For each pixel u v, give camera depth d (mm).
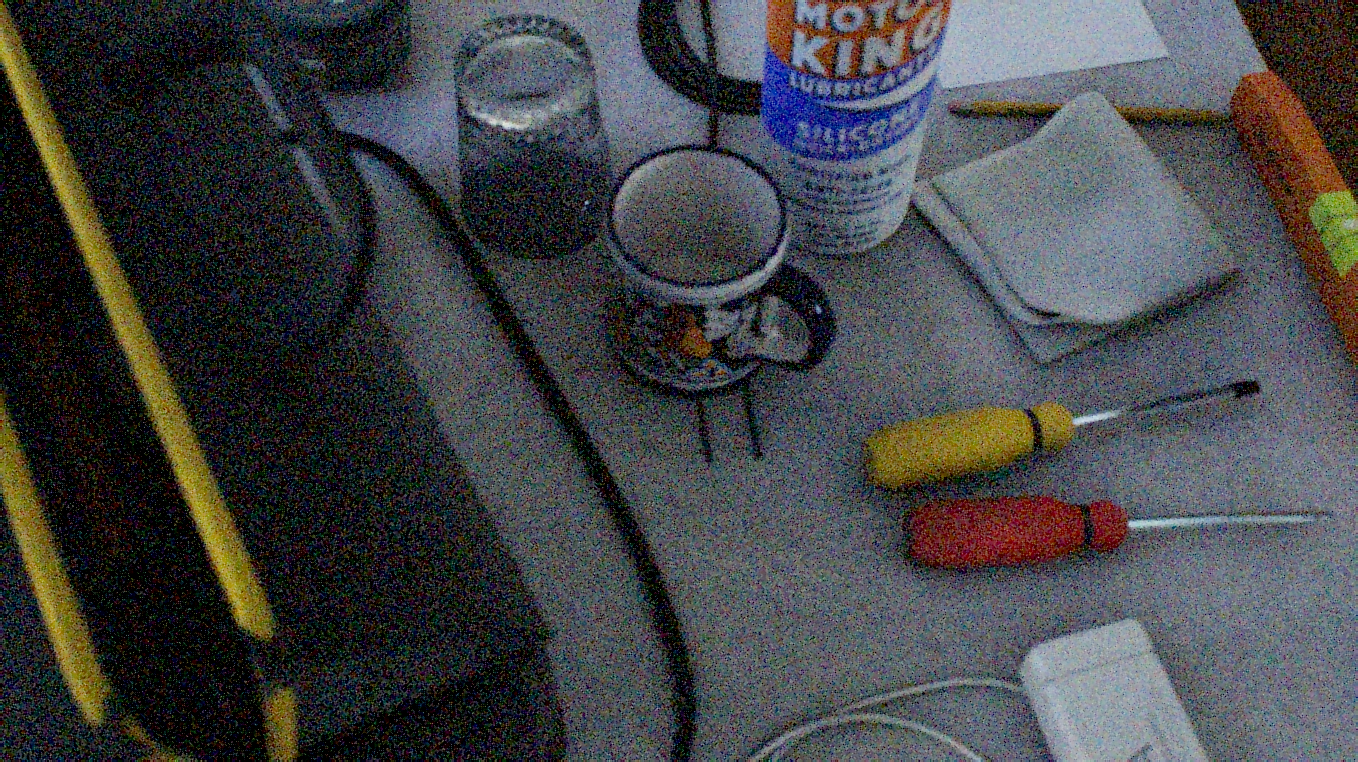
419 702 503
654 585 592
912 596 600
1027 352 670
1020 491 629
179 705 511
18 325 589
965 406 653
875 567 607
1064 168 716
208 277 436
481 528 441
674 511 620
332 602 374
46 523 370
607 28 782
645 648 585
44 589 357
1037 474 634
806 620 593
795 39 583
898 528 618
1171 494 630
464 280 686
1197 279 676
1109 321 656
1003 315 681
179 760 362
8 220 602
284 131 725
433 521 416
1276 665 587
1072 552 613
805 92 603
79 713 348
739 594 599
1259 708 577
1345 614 600
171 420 385
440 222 705
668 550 610
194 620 577
